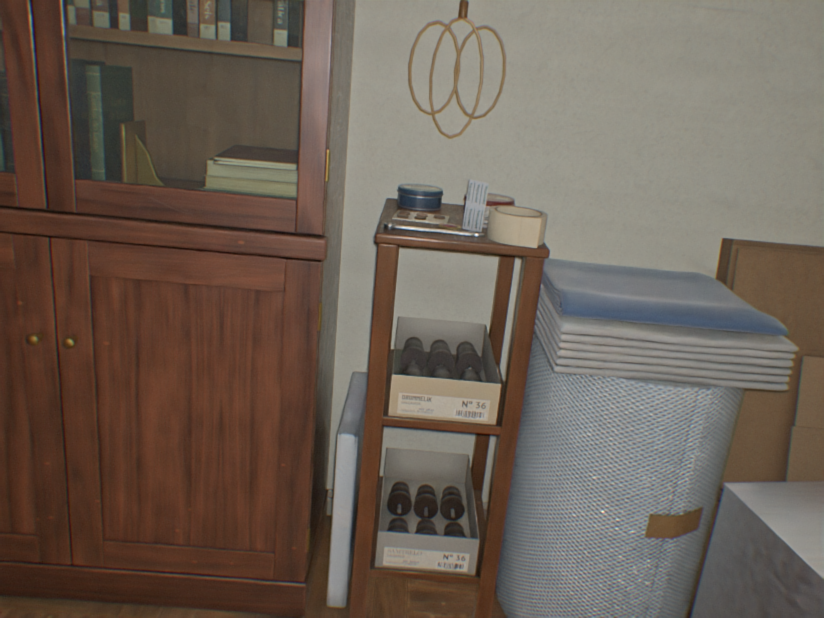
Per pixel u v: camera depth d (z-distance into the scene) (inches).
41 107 43.45
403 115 56.64
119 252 46.27
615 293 49.53
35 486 51.80
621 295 49.05
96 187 44.95
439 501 62.76
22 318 47.73
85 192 45.05
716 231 59.45
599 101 56.22
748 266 57.14
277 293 47.31
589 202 58.74
